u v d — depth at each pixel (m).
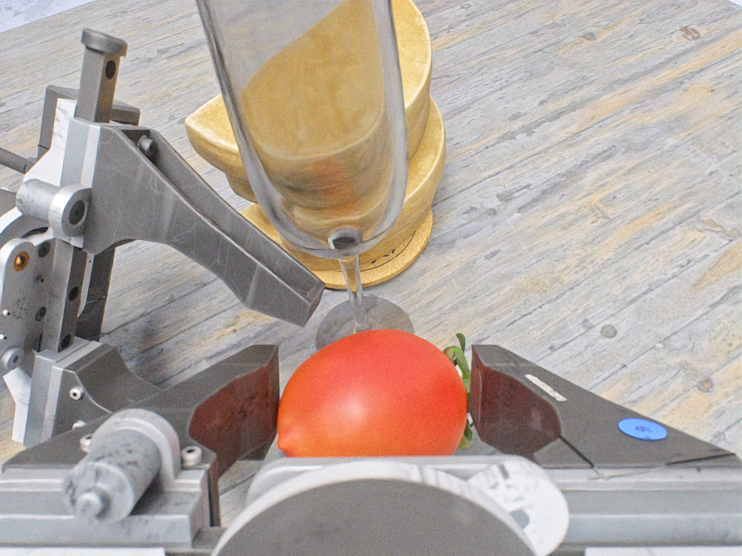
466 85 0.440
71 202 0.163
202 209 0.192
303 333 0.318
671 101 0.408
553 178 0.372
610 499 0.100
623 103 0.411
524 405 0.149
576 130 0.398
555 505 0.082
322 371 0.167
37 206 0.162
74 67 0.507
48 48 0.531
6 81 0.503
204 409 0.138
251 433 0.161
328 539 0.064
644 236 0.337
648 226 0.342
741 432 0.264
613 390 0.282
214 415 0.143
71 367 0.191
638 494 0.102
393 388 0.162
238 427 0.156
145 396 0.208
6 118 0.469
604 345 0.297
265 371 0.163
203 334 0.323
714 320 0.300
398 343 0.177
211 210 0.191
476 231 0.351
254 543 0.069
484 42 0.473
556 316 0.310
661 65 0.434
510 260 0.336
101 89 0.170
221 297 0.338
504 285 0.325
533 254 0.337
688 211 0.346
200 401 0.137
